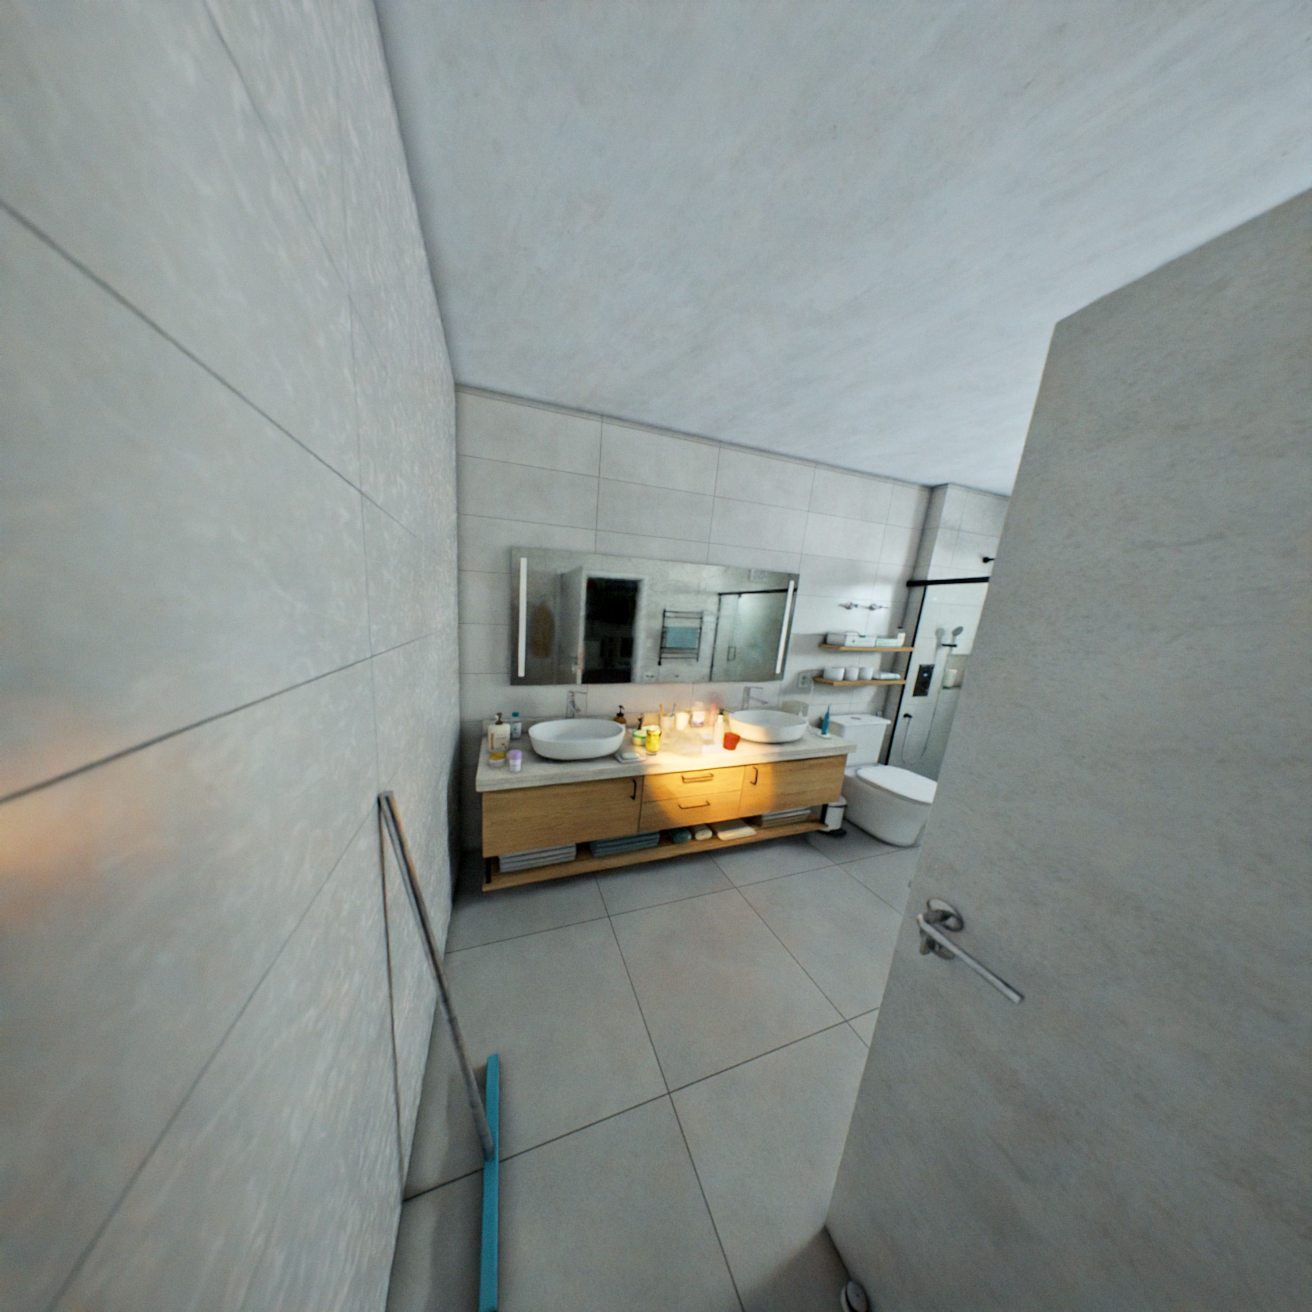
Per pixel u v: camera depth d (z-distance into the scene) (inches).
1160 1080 14.91
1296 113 24.51
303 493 14.53
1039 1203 18.25
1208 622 14.04
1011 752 19.55
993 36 21.89
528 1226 29.96
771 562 83.67
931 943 22.37
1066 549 17.71
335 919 17.71
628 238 34.72
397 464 27.34
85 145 6.90
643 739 69.15
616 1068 40.58
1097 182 28.76
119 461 7.56
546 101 25.58
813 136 26.79
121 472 7.61
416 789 34.46
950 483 90.37
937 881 22.86
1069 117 25.19
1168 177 28.24
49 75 6.35
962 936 21.55
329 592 16.79
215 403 10.06
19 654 6.02
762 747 72.04
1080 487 17.30
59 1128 6.63
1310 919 12.16
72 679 6.77
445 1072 39.56
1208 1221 13.84
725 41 22.55
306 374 14.67
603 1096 38.19
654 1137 35.37
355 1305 20.67
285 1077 13.67
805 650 91.95
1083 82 23.56
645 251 35.89
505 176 30.16
